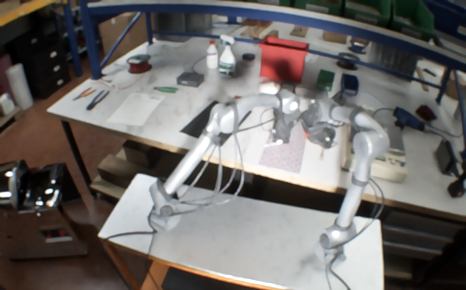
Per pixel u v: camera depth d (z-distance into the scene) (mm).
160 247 906
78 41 4151
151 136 1300
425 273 1400
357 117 657
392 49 1841
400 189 1050
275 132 1105
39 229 1347
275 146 1252
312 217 1014
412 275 1362
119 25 3521
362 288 774
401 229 1124
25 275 1448
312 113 811
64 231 1448
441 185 1057
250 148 1245
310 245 919
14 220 1250
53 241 1446
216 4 1238
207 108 1483
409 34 1011
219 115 826
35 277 1456
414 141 1312
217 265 863
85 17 1514
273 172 1148
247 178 1293
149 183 1134
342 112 701
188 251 900
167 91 1610
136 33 3710
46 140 2613
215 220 1004
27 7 2442
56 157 2412
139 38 3818
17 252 1424
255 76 1797
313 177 1112
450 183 1009
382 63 1948
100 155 2455
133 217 998
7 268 1451
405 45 1034
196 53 2104
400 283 1496
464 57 928
